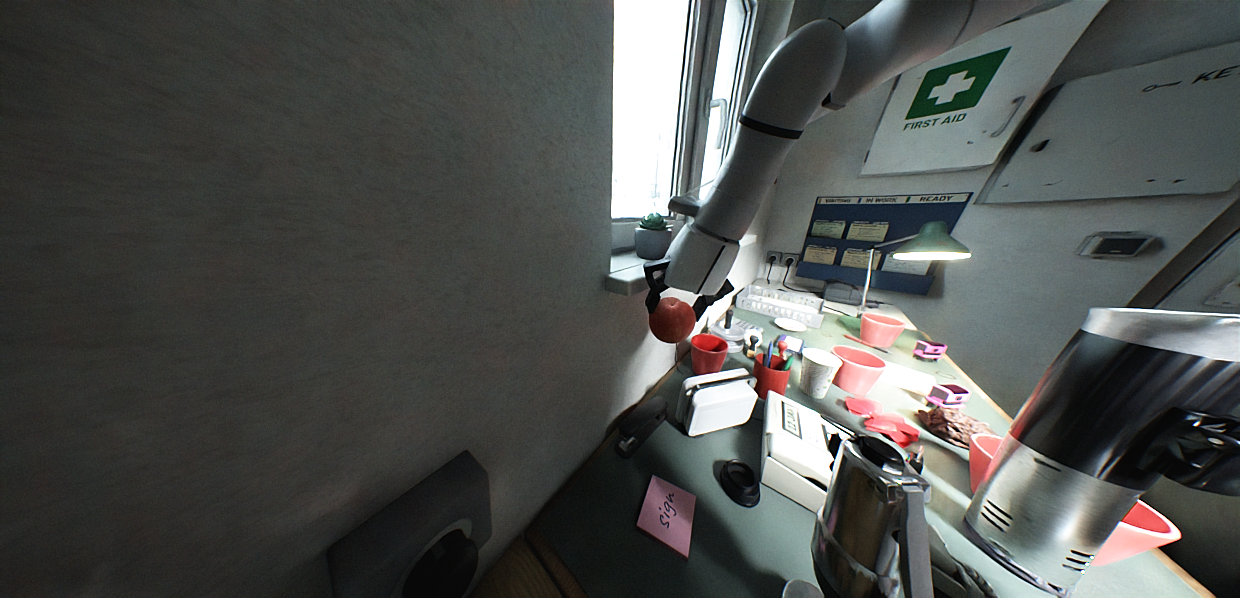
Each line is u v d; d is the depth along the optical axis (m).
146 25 0.147
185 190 0.154
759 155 0.297
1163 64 1.081
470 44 0.226
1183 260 1.209
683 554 0.369
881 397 0.715
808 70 0.249
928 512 0.469
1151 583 0.454
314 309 0.188
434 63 0.211
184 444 0.172
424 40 0.205
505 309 0.295
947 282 1.415
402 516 0.239
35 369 0.147
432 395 0.255
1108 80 1.114
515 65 0.255
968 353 1.441
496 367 0.302
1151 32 1.130
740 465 0.478
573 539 0.385
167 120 0.150
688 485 0.458
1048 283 1.290
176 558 0.185
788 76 0.256
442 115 0.218
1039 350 1.344
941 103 1.223
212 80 0.155
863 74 0.278
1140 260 1.203
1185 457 0.338
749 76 1.056
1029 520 0.400
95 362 0.153
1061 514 0.384
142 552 0.177
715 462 0.499
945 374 0.847
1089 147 1.143
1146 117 1.100
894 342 1.020
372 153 0.193
